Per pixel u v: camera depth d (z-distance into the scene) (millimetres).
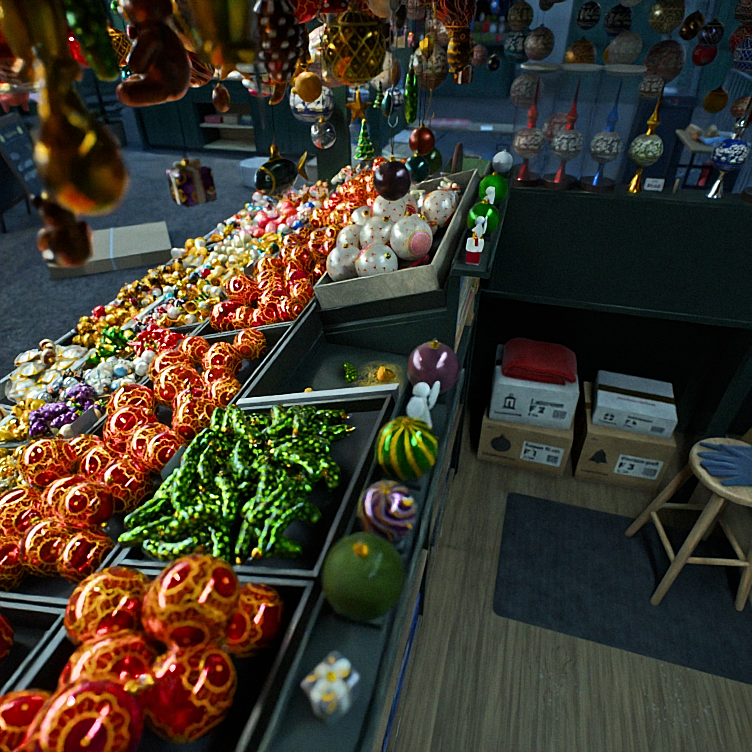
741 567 1952
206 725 380
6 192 4654
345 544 368
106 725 335
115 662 404
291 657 410
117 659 406
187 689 376
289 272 1119
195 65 735
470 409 2689
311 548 511
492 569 1952
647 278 1655
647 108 5180
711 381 2343
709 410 2430
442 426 553
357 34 526
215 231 1974
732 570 1938
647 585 1893
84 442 758
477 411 2676
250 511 548
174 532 537
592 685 1627
